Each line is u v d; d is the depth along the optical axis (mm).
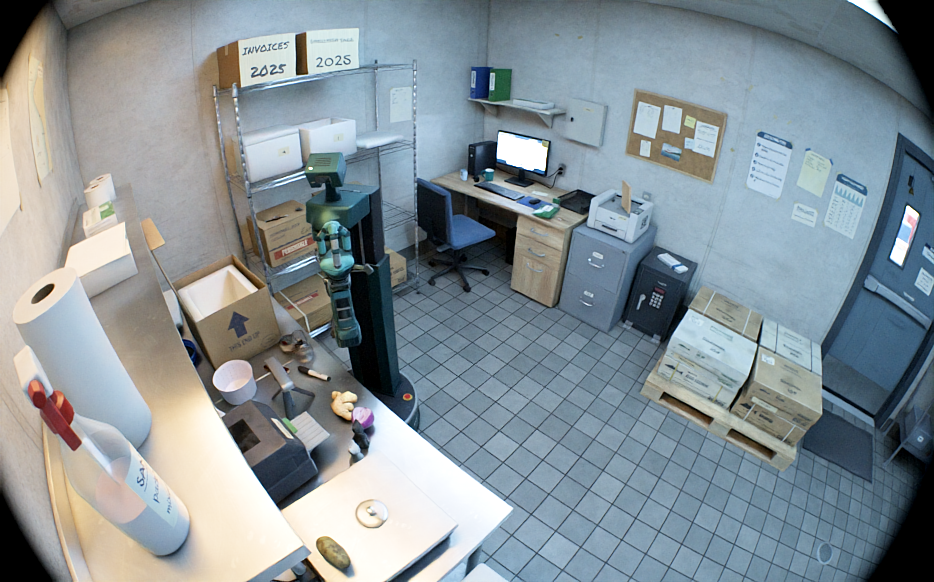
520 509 1784
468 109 3473
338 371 1349
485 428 2218
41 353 241
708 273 2764
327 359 1395
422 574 785
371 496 888
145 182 1737
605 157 3017
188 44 1563
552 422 2255
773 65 1759
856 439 1788
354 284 1733
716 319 2349
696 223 2690
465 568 1333
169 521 270
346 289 1169
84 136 1313
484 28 3140
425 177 3457
